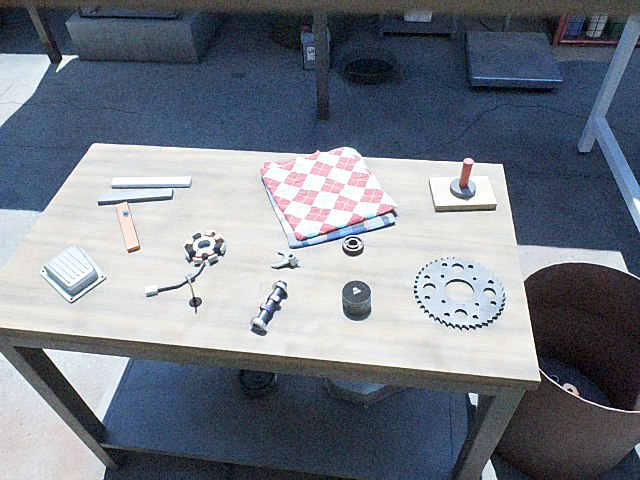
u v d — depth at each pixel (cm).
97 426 143.7
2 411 173.9
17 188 255.9
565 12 9.8
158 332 98.2
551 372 175.5
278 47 349.9
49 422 170.6
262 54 343.8
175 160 135.4
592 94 294.9
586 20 357.8
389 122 283.3
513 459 152.7
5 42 371.5
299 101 301.6
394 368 91.7
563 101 291.1
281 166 129.5
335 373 97.7
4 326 100.6
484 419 103.5
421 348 93.7
